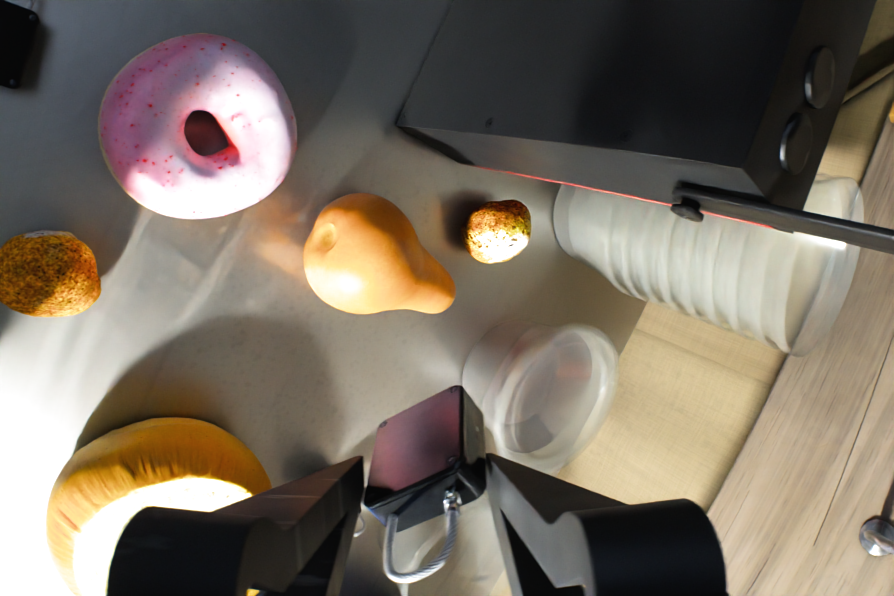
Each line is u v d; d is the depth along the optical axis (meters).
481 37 0.303
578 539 0.077
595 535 0.075
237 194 0.265
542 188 0.431
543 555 0.094
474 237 0.380
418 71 0.344
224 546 0.073
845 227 0.160
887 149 0.379
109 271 0.275
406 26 0.330
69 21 0.232
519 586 0.111
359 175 0.342
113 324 0.283
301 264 0.337
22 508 0.277
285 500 0.106
